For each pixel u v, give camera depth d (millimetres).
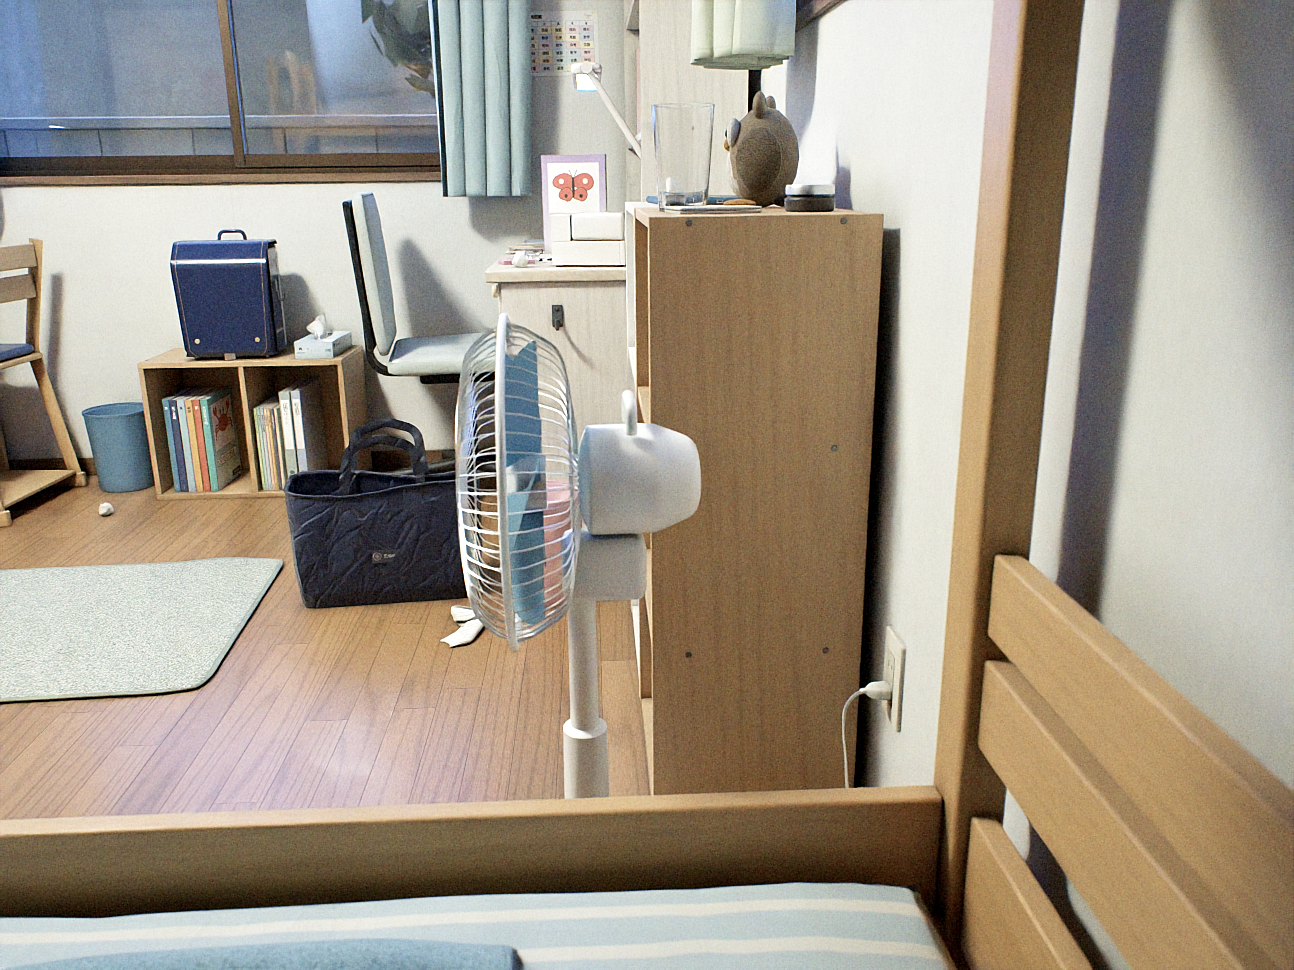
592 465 1034
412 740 1781
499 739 1781
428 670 2035
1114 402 759
